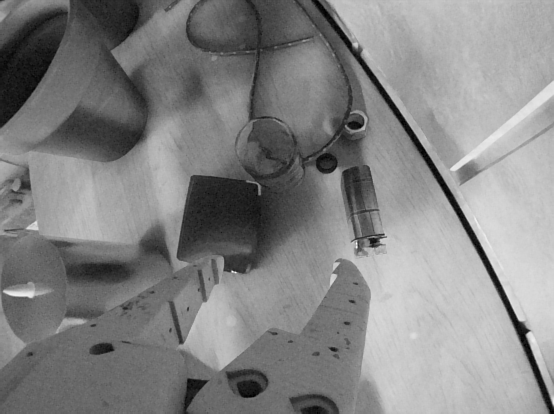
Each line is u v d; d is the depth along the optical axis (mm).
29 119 175
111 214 301
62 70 176
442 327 221
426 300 228
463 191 224
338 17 295
